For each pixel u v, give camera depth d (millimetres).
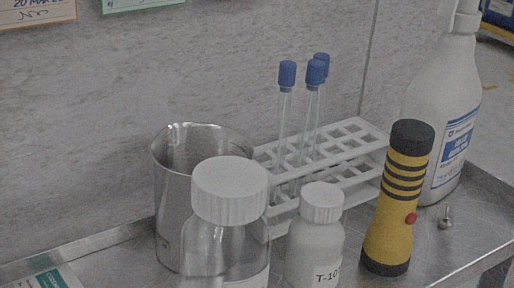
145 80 593
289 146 637
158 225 560
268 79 686
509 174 3260
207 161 468
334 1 690
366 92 796
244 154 570
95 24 537
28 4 481
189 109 640
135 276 563
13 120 534
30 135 549
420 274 593
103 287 549
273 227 630
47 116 550
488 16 4781
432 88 627
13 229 583
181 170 601
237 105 676
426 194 675
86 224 631
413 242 633
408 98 643
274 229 628
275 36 663
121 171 626
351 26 724
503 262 693
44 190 583
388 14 752
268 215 597
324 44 711
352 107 793
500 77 4324
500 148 3485
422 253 619
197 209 451
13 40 502
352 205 673
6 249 589
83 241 572
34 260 550
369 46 761
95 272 564
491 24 4742
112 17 543
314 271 525
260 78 678
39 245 609
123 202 646
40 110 544
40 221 597
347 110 790
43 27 512
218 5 602
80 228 628
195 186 444
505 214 685
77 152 585
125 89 585
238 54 645
